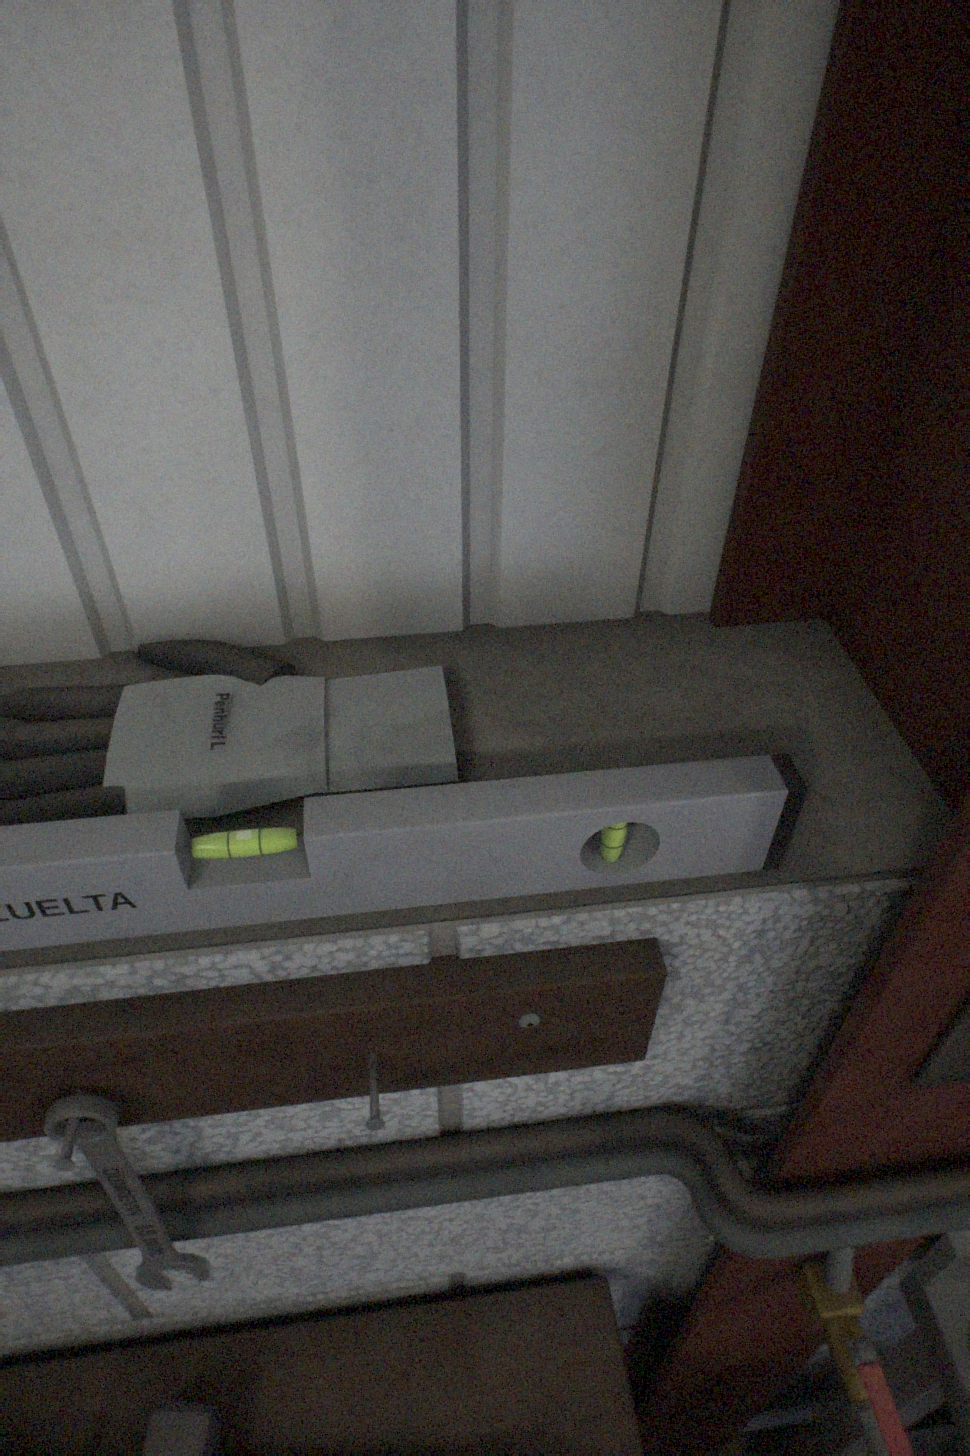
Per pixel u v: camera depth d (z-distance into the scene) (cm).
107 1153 41.7
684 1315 85.8
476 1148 51.2
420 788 37.2
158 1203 49.4
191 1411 61.1
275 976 39.3
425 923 38.8
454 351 42.1
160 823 35.8
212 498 45.4
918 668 44.9
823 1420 96.4
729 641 52.4
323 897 37.8
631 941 41.0
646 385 44.4
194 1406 61.4
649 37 35.0
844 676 50.3
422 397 43.4
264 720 45.0
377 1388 65.8
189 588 48.7
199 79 34.4
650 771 37.9
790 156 38.5
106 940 37.8
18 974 37.3
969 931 35.3
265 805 43.2
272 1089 42.1
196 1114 42.8
